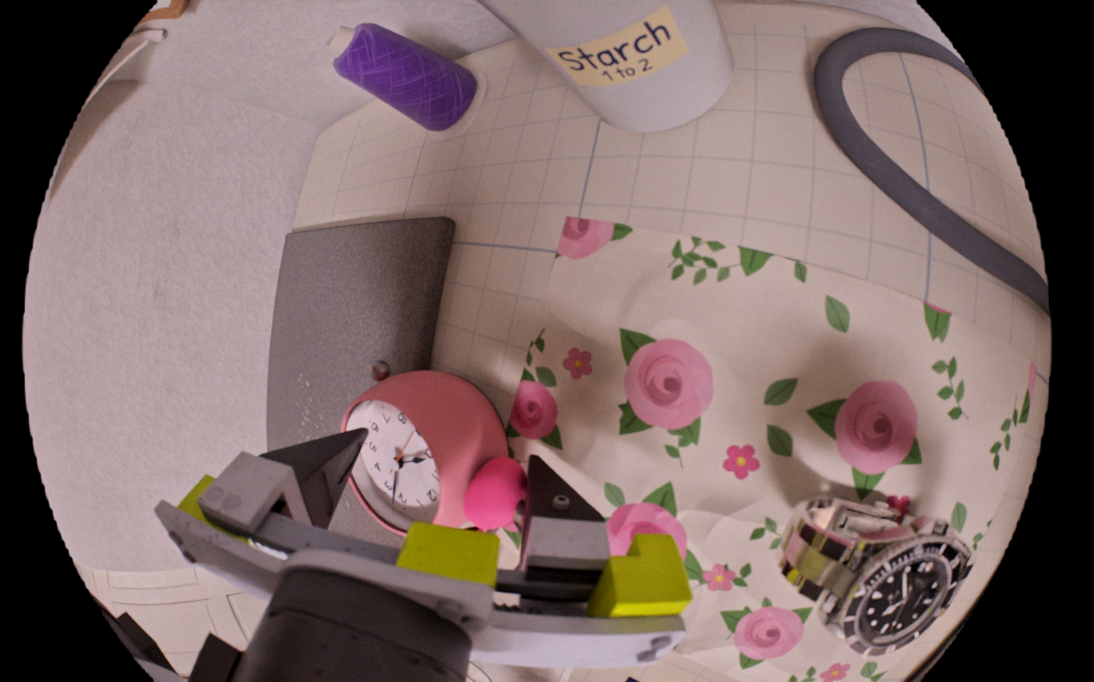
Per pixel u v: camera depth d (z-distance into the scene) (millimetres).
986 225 60
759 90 117
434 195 235
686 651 123
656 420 143
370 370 174
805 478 107
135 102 190
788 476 111
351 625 53
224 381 417
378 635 54
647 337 147
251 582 73
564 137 175
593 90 123
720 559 122
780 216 116
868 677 65
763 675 99
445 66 187
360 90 323
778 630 102
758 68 116
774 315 118
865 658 71
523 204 189
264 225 419
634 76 107
